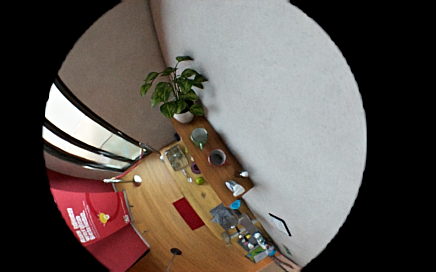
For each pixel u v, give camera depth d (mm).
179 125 611
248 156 391
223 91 299
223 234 853
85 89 318
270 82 141
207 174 513
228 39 140
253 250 659
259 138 269
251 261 1000
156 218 1606
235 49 150
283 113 153
